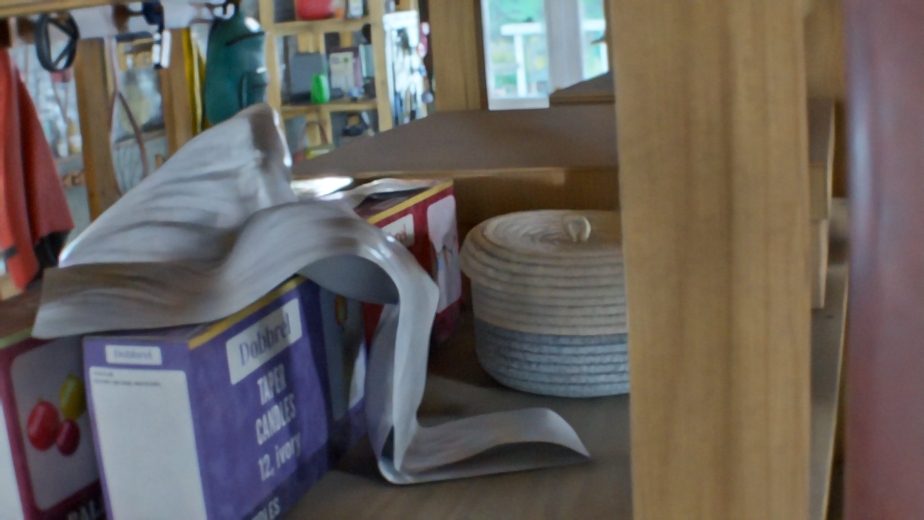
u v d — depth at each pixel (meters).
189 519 0.620
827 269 1.161
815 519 0.634
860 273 0.307
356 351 0.804
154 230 0.771
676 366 0.439
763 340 0.426
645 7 0.413
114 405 0.617
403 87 8.746
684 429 0.443
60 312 0.631
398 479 0.730
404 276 0.683
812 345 0.932
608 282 0.819
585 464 0.740
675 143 0.421
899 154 0.282
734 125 0.413
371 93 8.921
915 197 0.280
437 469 0.745
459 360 0.968
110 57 3.404
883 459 0.303
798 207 0.412
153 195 0.796
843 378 1.563
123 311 0.633
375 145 1.310
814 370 0.874
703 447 0.442
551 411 0.785
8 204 2.945
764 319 0.425
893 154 0.284
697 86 0.414
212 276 0.711
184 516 0.620
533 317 0.844
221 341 0.627
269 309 0.682
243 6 8.896
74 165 6.807
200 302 0.662
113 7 3.247
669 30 0.413
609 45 2.666
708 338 0.433
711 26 0.408
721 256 0.425
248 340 0.656
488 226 0.914
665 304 0.435
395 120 8.561
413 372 0.724
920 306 0.284
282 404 0.694
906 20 0.273
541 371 0.850
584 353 0.837
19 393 0.636
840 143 1.498
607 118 1.403
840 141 1.497
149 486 0.622
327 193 1.021
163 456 0.615
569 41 9.739
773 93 0.406
